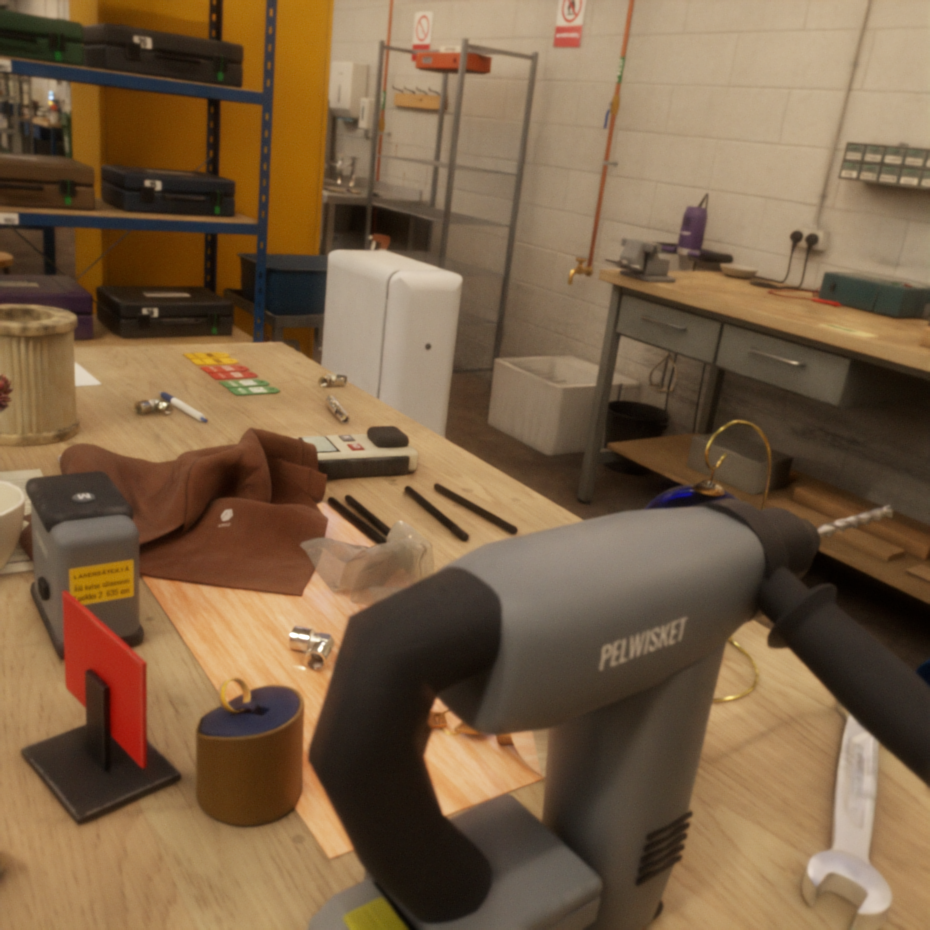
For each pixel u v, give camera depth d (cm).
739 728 68.2
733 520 44.8
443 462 116.0
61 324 103.5
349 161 631.9
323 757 33.6
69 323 104.8
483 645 34.0
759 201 361.5
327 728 33.6
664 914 50.6
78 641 55.8
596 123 431.5
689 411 401.8
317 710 64.2
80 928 45.5
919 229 310.2
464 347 539.4
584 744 43.4
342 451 106.7
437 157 530.0
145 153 343.3
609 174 427.8
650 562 38.8
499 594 34.9
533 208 475.4
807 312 283.8
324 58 368.5
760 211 361.6
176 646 70.0
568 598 35.4
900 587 263.6
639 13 403.0
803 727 69.3
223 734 51.5
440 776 59.1
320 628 74.5
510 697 34.8
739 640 81.0
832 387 262.3
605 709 41.7
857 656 40.6
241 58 286.4
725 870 54.3
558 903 41.2
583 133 439.4
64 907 46.5
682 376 403.2
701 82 379.0
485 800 57.5
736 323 289.2
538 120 465.4
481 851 43.5
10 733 58.5
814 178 340.7
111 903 47.1
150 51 272.6
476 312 526.0
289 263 357.9
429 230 543.5
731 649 79.3
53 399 105.9
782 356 275.1
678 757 43.5
